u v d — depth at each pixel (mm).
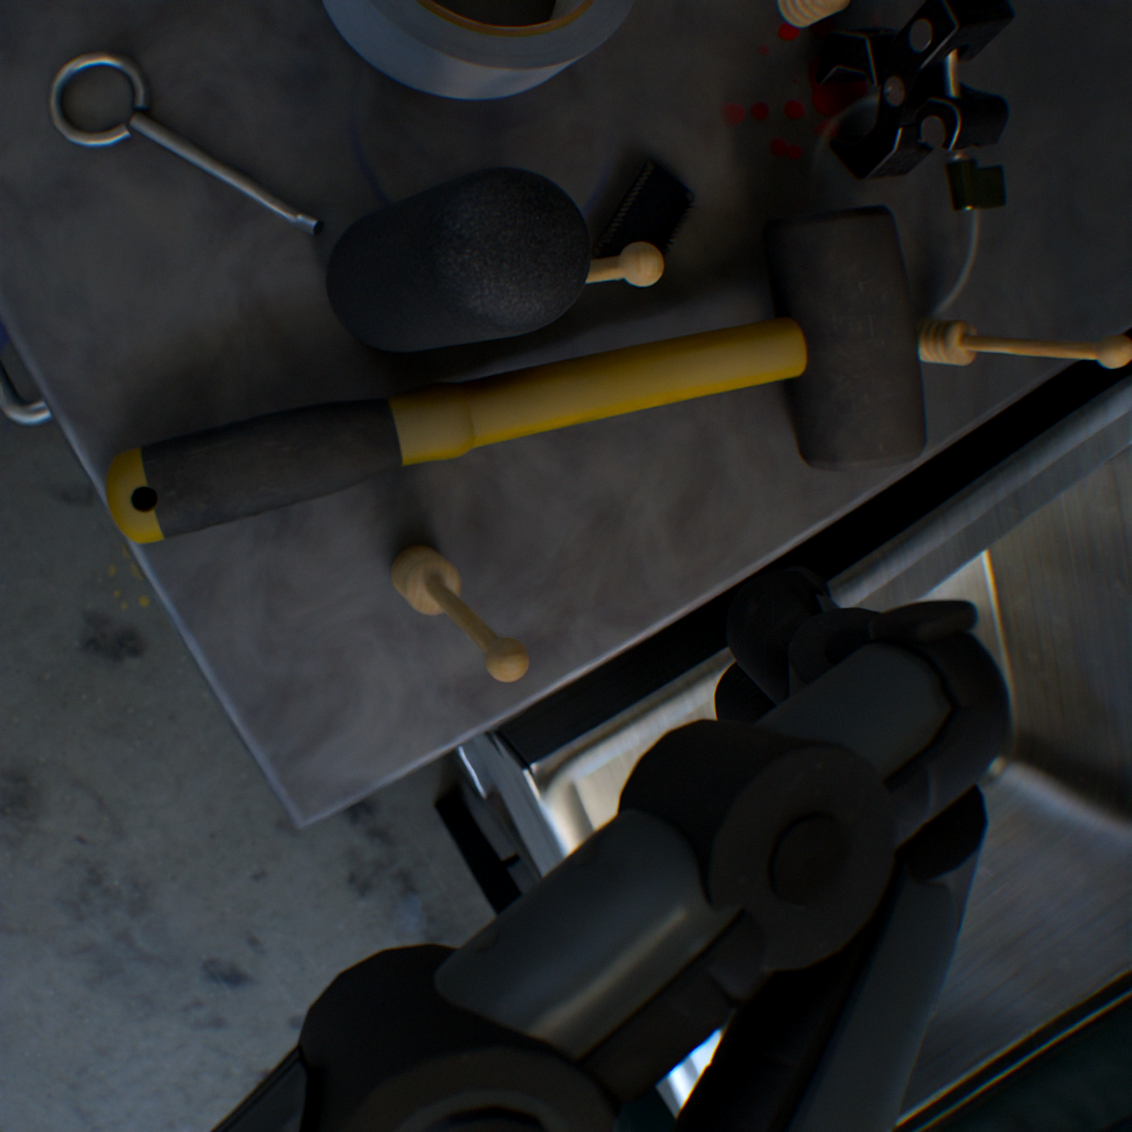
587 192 344
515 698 389
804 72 344
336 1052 71
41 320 325
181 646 1269
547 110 334
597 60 332
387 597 370
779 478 386
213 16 307
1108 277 393
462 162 335
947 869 79
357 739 382
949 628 74
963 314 384
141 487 345
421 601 345
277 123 321
